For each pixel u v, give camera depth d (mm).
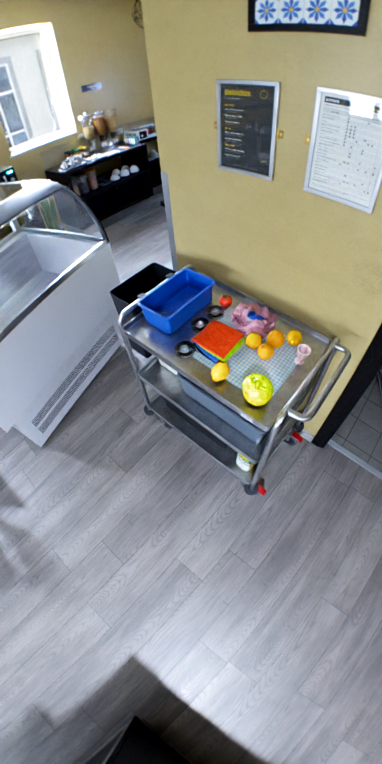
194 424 1663
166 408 1786
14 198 1393
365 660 1095
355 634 1184
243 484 1576
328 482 1692
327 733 900
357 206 775
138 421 2009
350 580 1354
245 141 863
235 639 1239
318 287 1103
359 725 898
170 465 1822
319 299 1137
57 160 3061
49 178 3063
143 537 1575
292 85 639
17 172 2786
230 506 1657
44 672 1124
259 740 919
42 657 1172
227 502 1672
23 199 1381
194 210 1253
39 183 1497
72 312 1679
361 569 1380
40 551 1522
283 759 847
